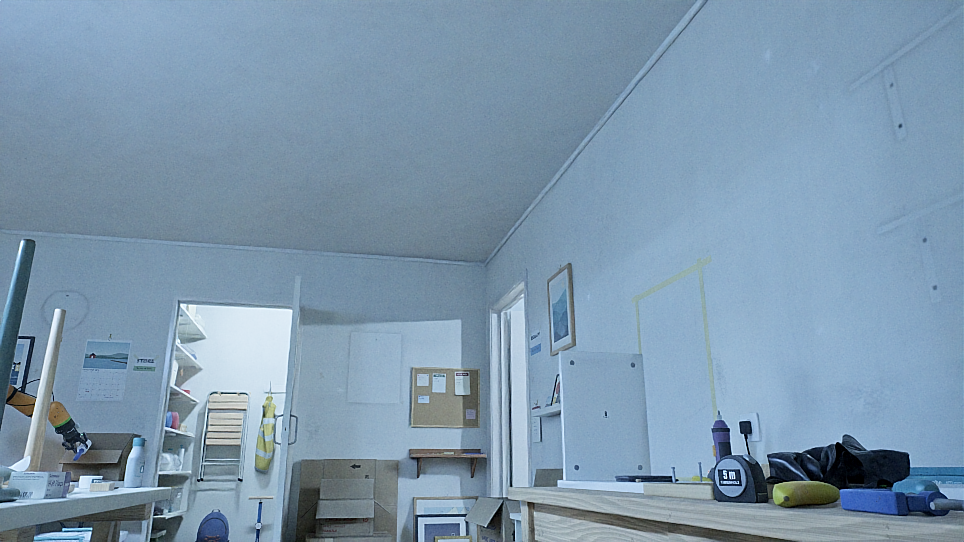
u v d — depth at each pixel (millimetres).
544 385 3952
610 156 3226
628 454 1881
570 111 3261
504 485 4953
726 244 2232
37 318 4728
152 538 5493
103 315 4835
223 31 2662
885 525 630
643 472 1876
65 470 4225
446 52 2798
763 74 2097
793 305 1892
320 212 4531
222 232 4908
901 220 1552
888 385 1557
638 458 1884
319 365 5088
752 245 2094
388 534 4512
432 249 5295
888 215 1589
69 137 3505
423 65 2888
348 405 5052
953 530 564
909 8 1570
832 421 1719
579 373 1917
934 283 1457
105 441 4547
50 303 4776
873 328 1610
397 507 4865
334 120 3340
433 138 3523
